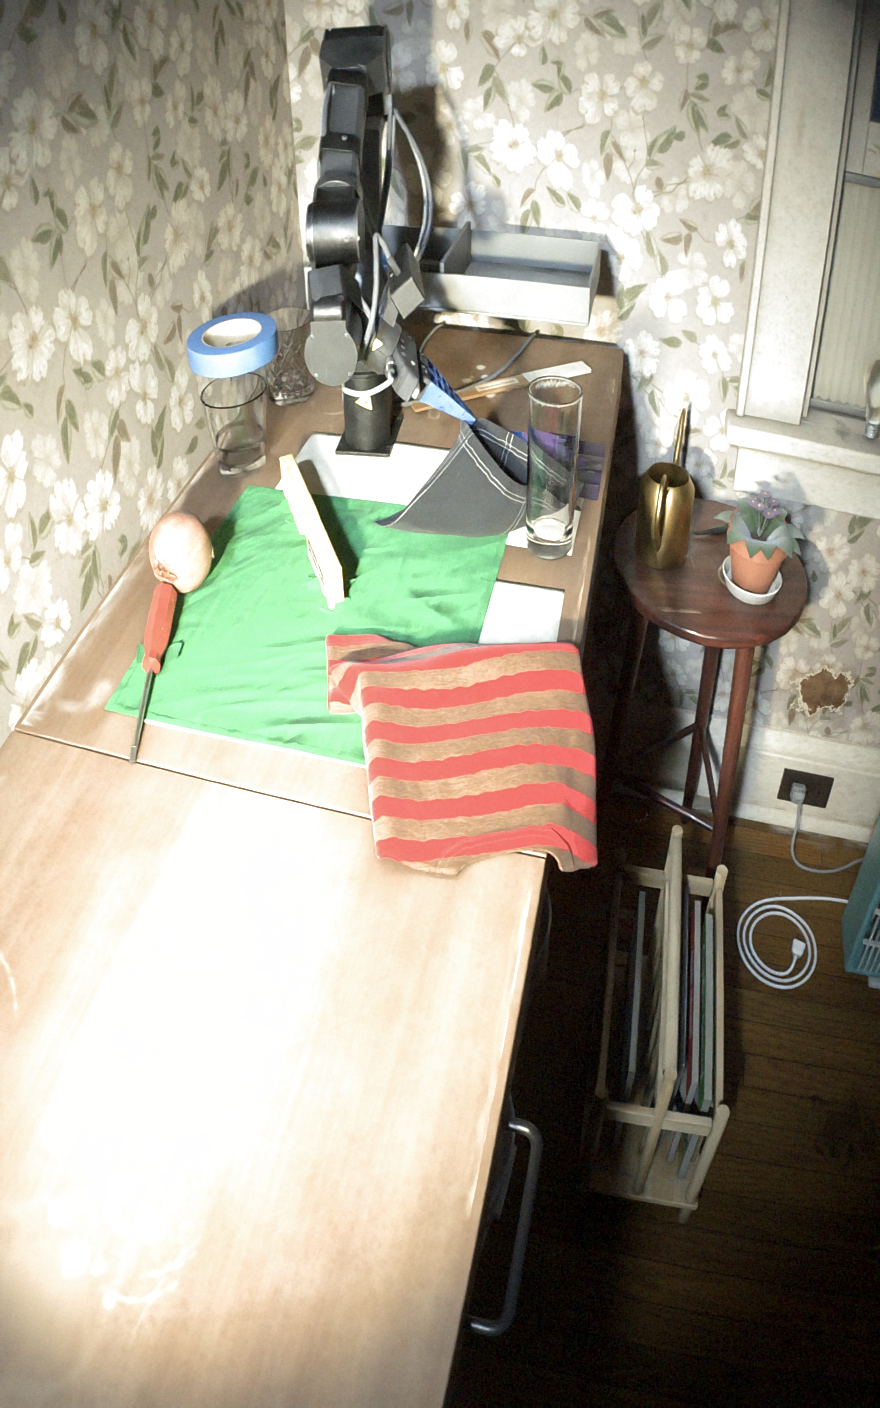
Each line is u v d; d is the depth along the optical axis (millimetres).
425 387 937
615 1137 1274
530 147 1264
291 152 1350
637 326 1370
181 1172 541
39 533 878
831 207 1158
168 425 1112
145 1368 459
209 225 1133
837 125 1093
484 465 952
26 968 643
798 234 1196
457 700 795
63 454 900
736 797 1802
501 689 795
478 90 1236
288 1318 482
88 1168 541
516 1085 1451
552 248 1261
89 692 853
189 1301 487
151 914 677
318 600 932
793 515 1460
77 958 650
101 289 919
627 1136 1316
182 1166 544
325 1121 565
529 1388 1135
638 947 1299
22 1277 490
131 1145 552
